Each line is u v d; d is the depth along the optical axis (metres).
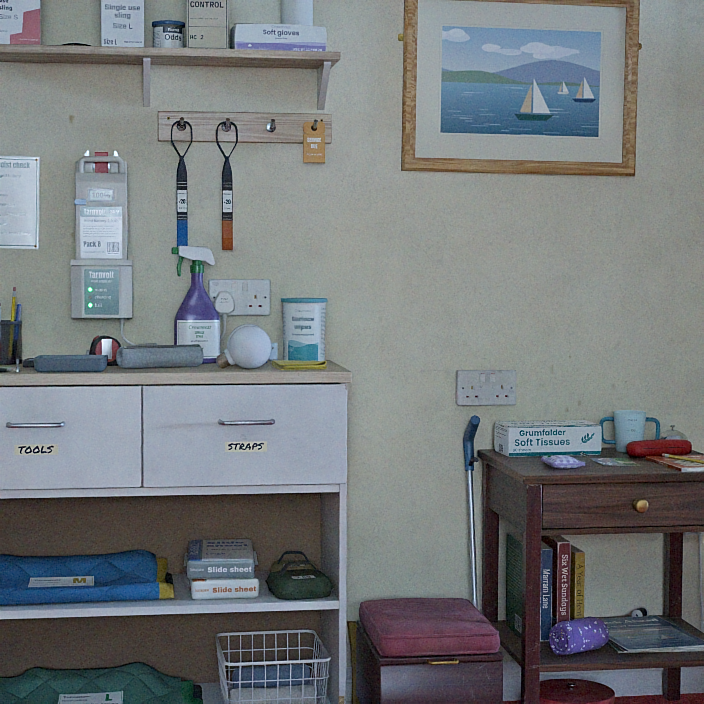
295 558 3.550
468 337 3.608
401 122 3.551
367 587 3.612
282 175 3.518
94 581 3.283
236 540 3.452
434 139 3.557
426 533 3.624
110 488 3.149
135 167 3.469
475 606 3.543
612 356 3.662
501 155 3.583
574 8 3.585
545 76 3.585
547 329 3.634
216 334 3.406
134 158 3.467
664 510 3.236
